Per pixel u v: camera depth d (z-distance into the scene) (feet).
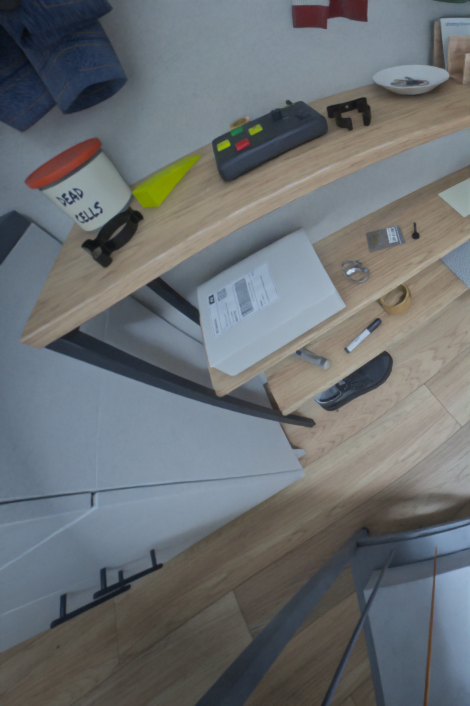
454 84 1.568
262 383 2.267
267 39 0.979
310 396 1.812
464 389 2.635
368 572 1.015
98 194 0.505
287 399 1.745
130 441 0.476
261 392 1.959
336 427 2.161
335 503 1.612
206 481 0.697
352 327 2.323
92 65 0.346
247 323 1.155
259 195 0.767
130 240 0.546
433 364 2.804
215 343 1.029
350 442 2.081
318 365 1.956
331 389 2.355
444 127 1.194
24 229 0.368
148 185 0.631
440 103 1.335
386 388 2.549
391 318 2.441
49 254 0.454
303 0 0.879
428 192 2.396
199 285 1.233
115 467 0.364
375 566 1.058
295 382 1.865
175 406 0.834
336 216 2.008
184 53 0.717
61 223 0.528
